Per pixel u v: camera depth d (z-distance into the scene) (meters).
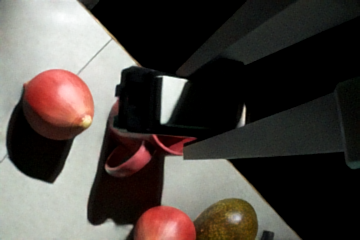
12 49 0.353
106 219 0.392
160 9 1.561
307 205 1.978
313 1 0.095
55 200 0.362
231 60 0.138
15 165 0.342
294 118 0.097
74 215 0.372
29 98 0.309
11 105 0.347
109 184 0.400
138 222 0.379
